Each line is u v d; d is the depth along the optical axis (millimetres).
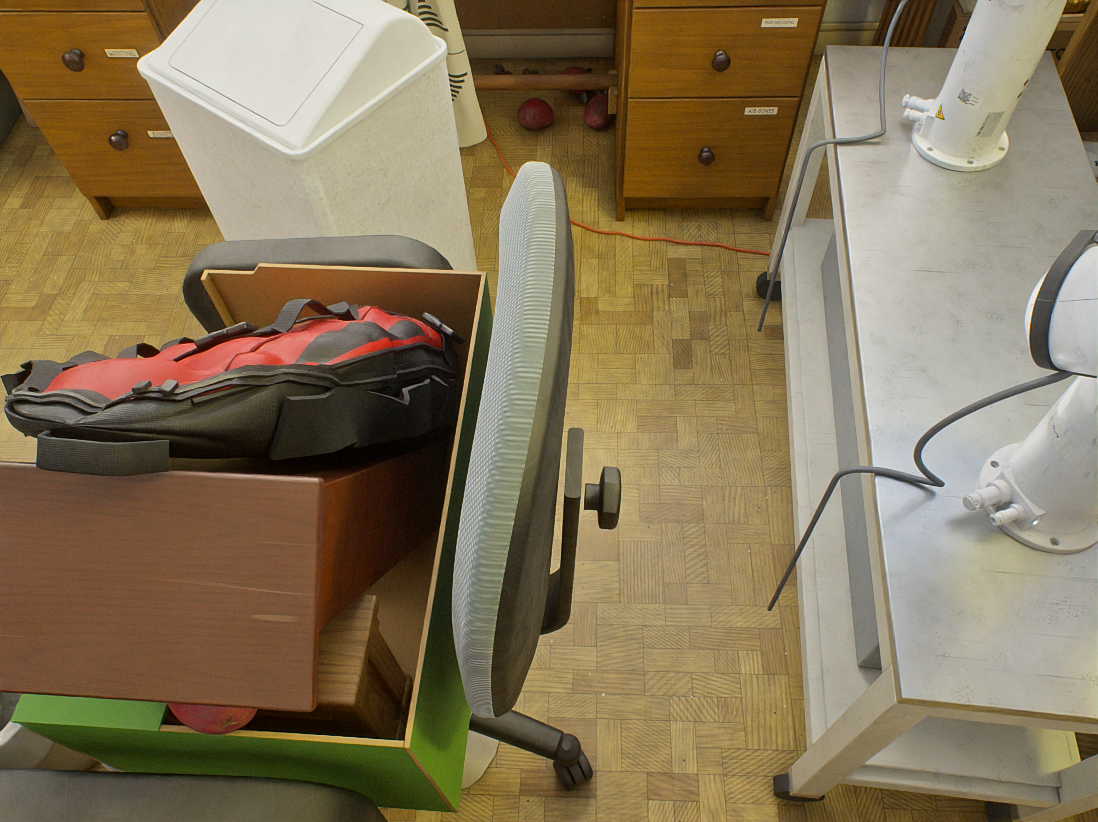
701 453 1571
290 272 828
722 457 1565
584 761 1233
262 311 883
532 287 512
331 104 1148
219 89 1196
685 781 1259
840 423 1301
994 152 1156
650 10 1480
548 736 1195
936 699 769
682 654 1364
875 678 1117
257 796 592
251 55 1201
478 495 478
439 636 659
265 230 1374
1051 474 788
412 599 909
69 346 1763
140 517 481
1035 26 993
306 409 546
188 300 945
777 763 1269
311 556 475
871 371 973
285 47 1190
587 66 2241
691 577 1437
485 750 1289
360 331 639
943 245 1078
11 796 612
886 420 935
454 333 795
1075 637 796
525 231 546
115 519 482
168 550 481
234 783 599
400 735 787
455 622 528
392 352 654
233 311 886
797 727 1297
